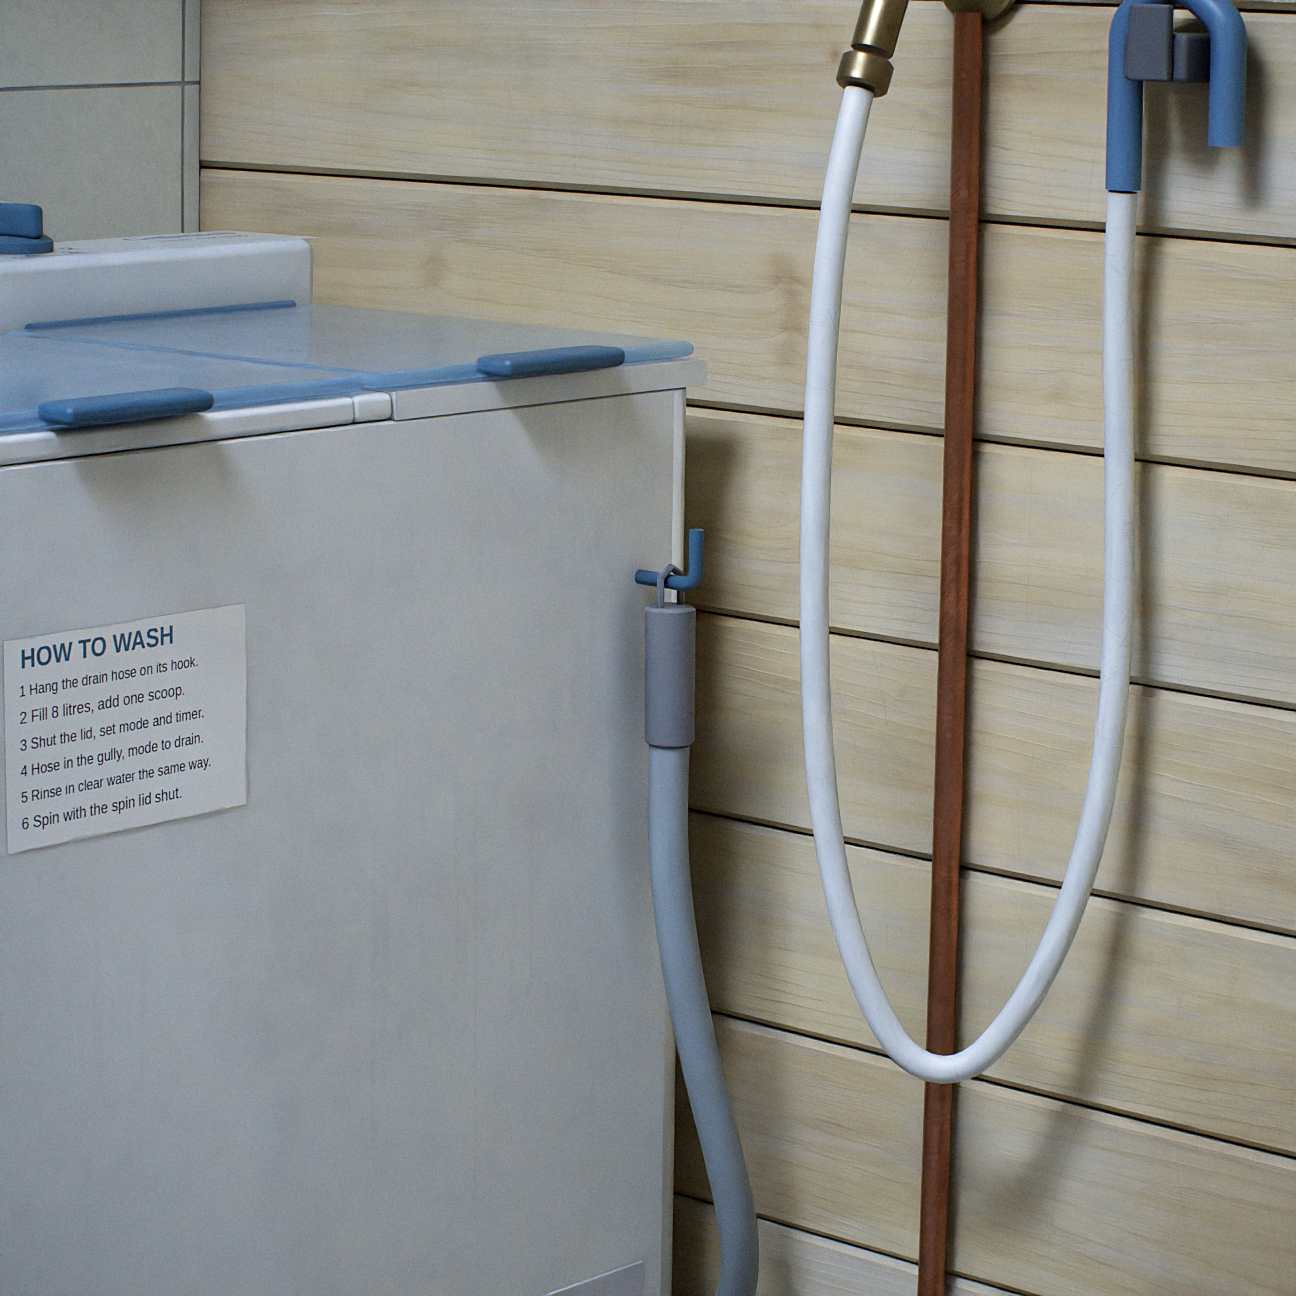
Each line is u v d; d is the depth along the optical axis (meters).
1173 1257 1.969
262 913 1.857
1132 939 1.961
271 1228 1.890
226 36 2.338
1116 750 1.912
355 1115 1.925
